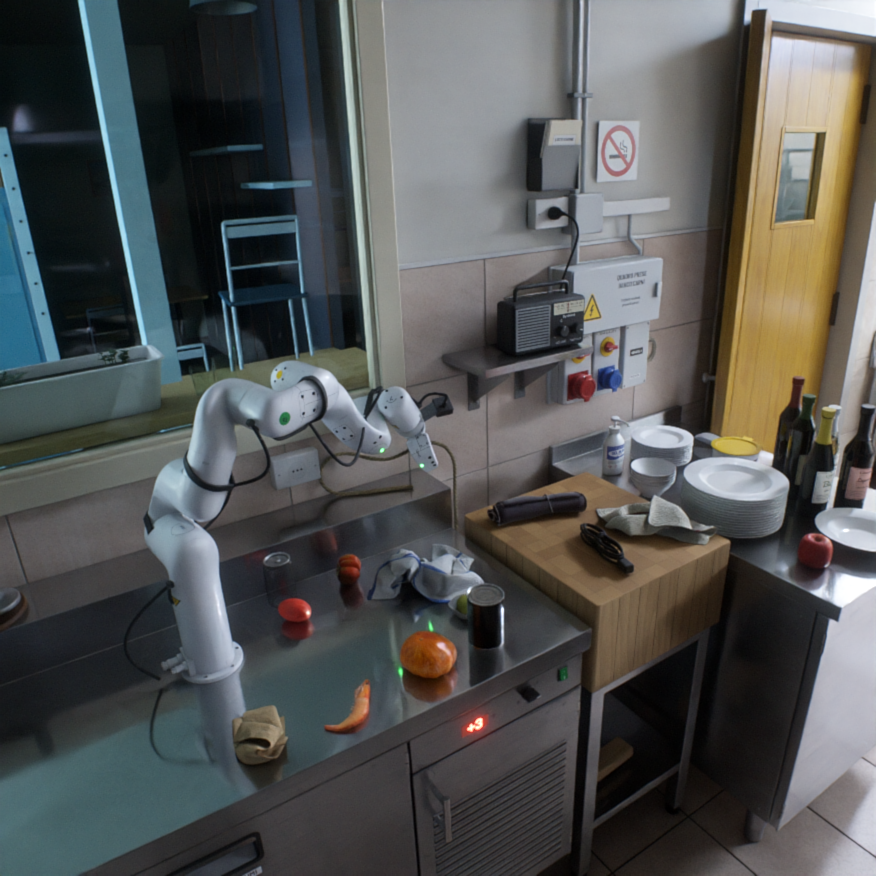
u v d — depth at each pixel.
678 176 2.164
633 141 2.008
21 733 1.222
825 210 2.794
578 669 1.500
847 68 2.599
